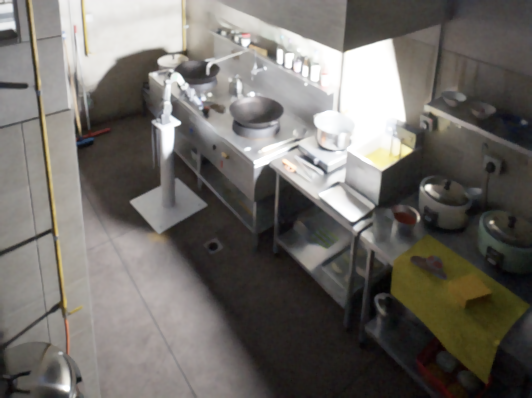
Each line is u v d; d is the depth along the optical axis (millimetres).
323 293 3013
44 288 1994
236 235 3492
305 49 3719
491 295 2071
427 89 2823
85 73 4813
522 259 2176
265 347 2651
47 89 1814
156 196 3884
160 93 4262
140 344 2650
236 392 2413
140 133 4878
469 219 2599
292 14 2325
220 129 3524
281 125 3604
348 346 2670
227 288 3032
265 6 2506
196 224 3594
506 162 2479
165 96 3509
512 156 2447
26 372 1585
